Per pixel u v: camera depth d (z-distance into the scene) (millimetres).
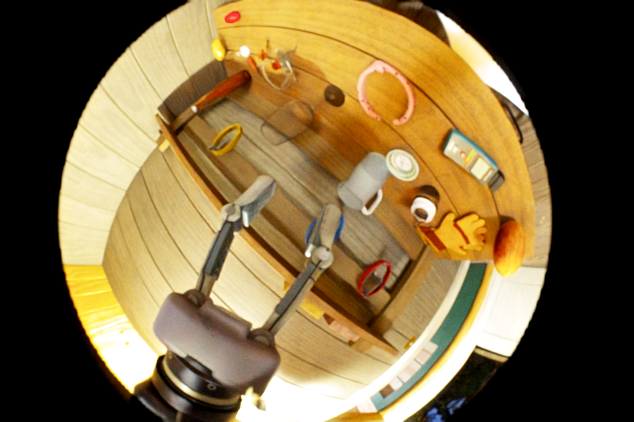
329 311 317
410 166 328
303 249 460
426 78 129
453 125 161
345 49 179
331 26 130
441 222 354
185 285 441
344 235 532
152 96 267
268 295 476
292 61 283
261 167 536
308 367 440
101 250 320
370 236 542
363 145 414
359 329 316
